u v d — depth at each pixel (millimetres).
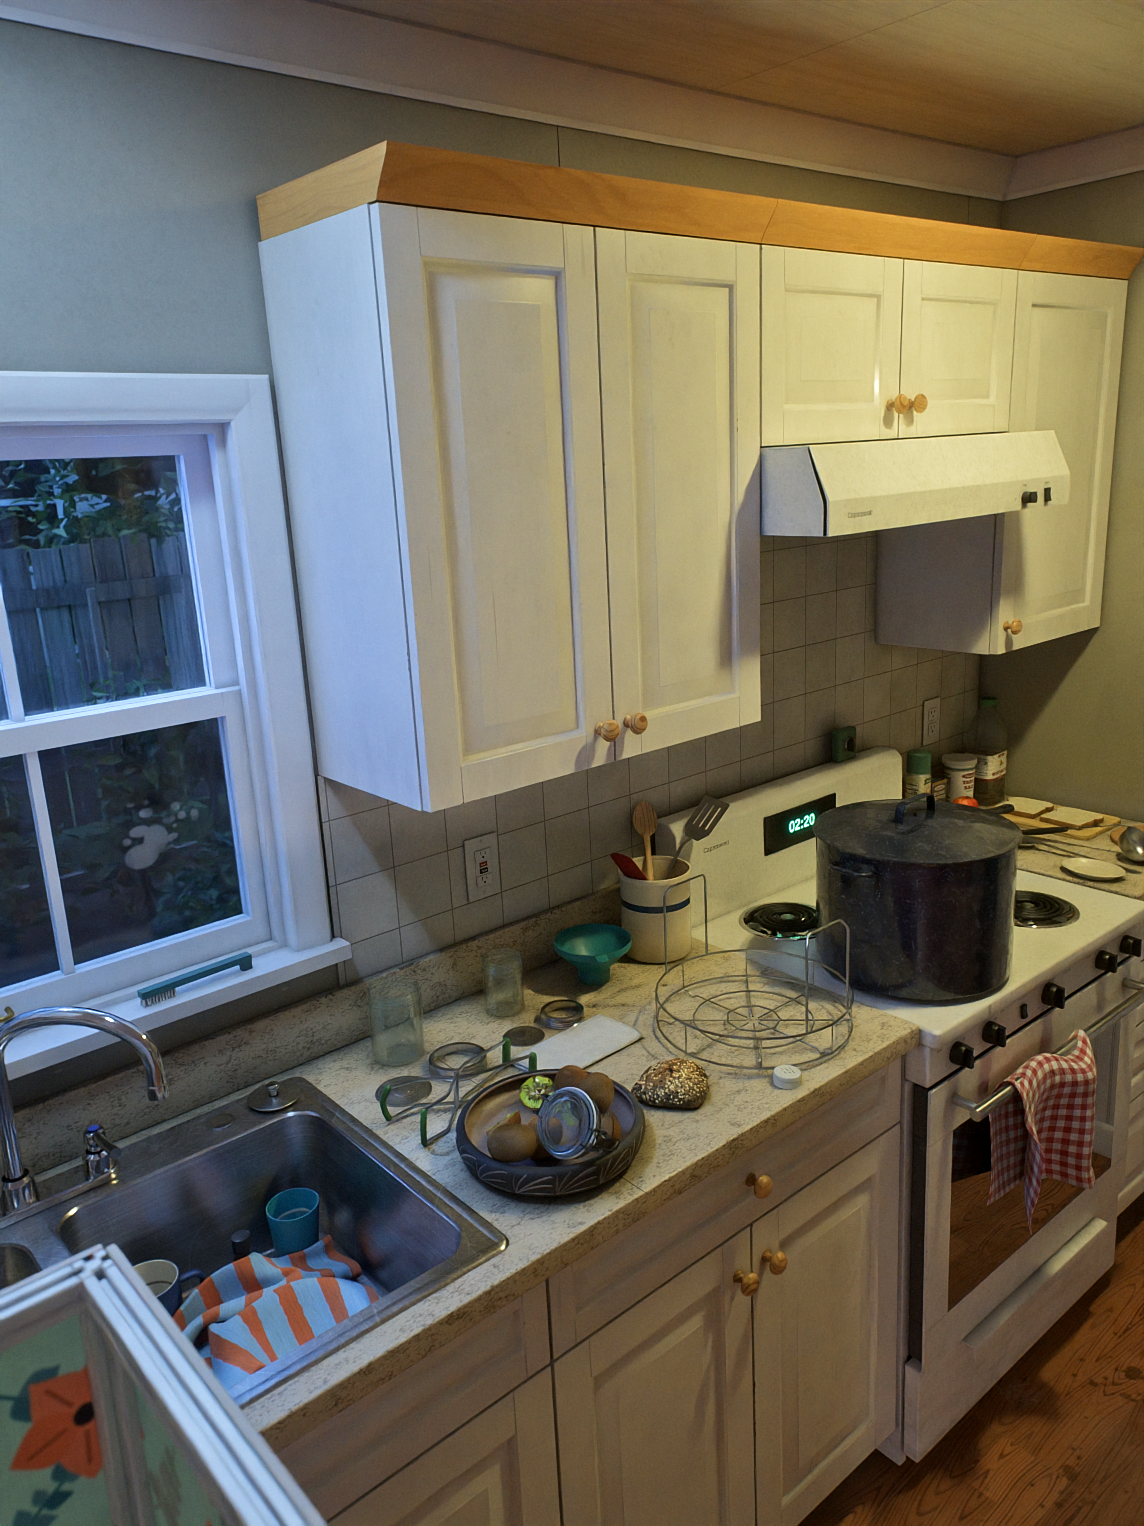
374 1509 1313
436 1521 1383
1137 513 2637
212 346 1580
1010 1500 2079
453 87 1731
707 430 1790
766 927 2270
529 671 1638
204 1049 1724
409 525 1469
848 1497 2095
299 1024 1824
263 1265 1564
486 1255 1378
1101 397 2579
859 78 1986
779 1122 1657
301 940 1810
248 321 1606
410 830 1916
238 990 1716
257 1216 1687
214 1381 593
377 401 1453
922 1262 1993
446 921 1997
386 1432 1316
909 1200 1988
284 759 1738
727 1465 1764
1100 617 2747
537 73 1789
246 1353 1407
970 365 2221
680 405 1744
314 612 1694
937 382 2164
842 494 1822
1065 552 2583
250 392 1607
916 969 1923
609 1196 1479
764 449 1873
